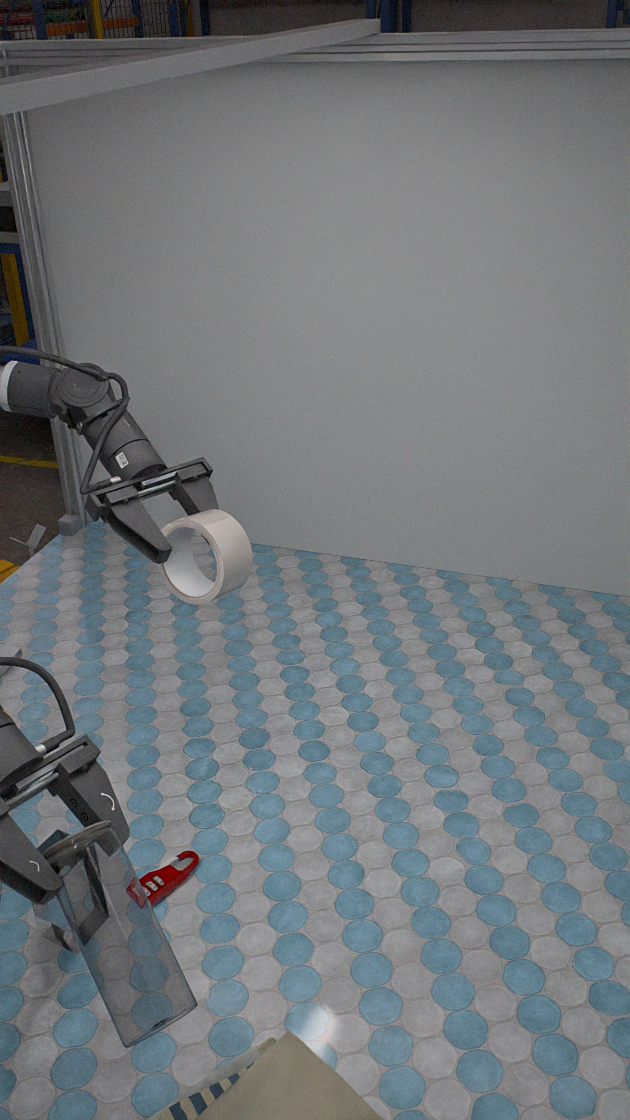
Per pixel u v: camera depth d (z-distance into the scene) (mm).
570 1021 924
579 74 1231
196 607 1553
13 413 4788
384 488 1587
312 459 1605
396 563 1645
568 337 1384
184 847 1125
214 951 1004
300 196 1413
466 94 1282
